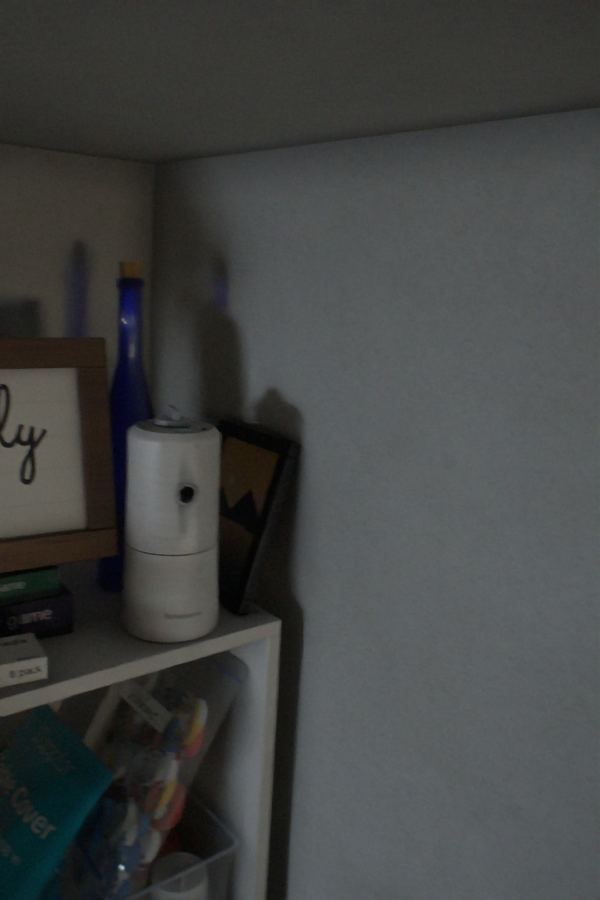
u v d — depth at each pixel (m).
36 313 0.961
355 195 0.737
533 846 0.645
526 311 0.605
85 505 0.775
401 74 0.485
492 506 0.646
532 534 0.619
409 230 0.689
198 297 0.961
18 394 0.742
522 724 0.643
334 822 0.846
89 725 1.061
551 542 0.606
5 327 0.942
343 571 0.798
